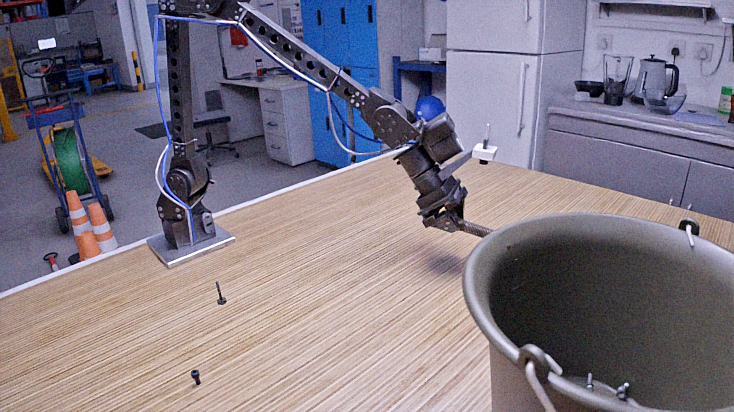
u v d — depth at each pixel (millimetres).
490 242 455
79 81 12227
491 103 2180
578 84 2061
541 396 272
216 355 634
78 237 2359
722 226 918
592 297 516
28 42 10855
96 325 699
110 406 534
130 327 696
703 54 1822
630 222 483
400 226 1011
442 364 602
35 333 673
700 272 419
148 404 542
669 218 975
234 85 4599
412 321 695
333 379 585
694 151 1577
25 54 10663
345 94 759
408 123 715
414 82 3199
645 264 473
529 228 490
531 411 337
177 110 817
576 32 2153
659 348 469
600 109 1830
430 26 3071
